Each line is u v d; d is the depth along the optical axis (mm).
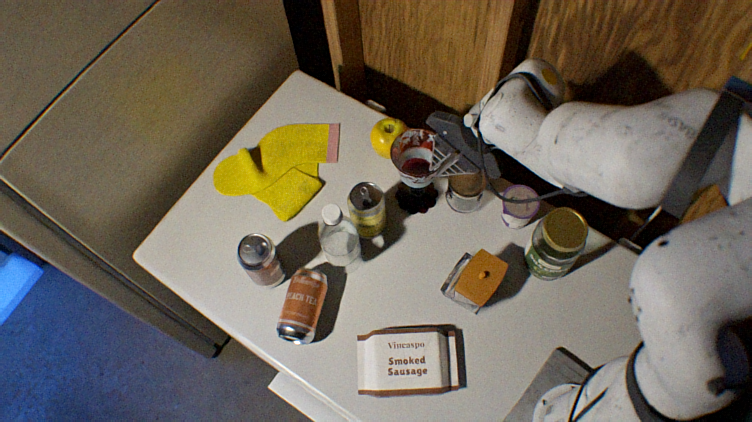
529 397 885
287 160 1108
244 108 1226
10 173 763
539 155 555
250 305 991
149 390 1755
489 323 960
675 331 352
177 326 1457
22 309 1890
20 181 787
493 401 903
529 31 1051
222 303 994
